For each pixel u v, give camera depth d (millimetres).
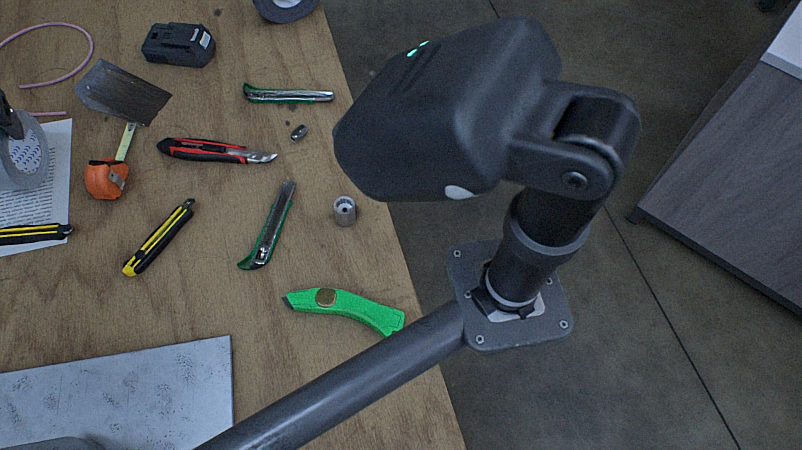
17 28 1019
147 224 812
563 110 169
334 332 733
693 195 1480
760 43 1535
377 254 792
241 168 866
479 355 1518
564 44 2151
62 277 767
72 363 696
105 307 745
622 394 1470
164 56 956
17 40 1003
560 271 1652
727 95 1310
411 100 171
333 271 778
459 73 163
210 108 927
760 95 1164
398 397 691
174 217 803
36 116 913
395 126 174
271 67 978
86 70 967
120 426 659
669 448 1403
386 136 178
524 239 209
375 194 207
